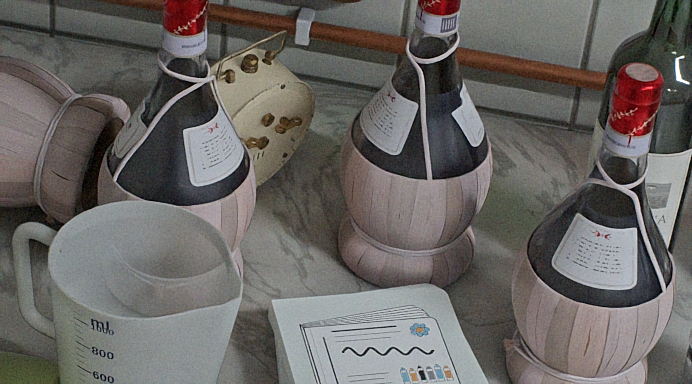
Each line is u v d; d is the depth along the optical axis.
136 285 1.307
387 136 1.360
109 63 1.620
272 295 1.411
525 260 1.302
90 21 1.634
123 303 1.314
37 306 1.378
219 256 1.258
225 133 1.323
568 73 1.556
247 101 1.415
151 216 1.272
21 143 1.389
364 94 1.620
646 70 1.216
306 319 1.336
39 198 1.413
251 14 1.578
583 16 1.545
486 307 1.423
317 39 1.579
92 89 1.589
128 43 1.641
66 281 1.267
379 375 1.299
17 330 1.356
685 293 1.457
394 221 1.379
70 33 1.645
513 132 1.598
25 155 1.392
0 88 1.395
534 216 1.513
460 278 1.446
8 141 1.387
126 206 1.265
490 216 1.508
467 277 1.448
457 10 1.320
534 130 1.603
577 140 1.598
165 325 1.185
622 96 1.213
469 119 1.370
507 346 1.349
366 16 1.582
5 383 1.290
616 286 1.268
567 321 1.279
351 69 1.617
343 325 1.335
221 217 1.325
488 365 1.375
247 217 1.352
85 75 1.604
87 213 1.252
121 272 1.298
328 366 1.302
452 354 1.323
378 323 1.340
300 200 1.501
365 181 1.374
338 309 1.348
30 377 1.298
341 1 1.551
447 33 1.326
